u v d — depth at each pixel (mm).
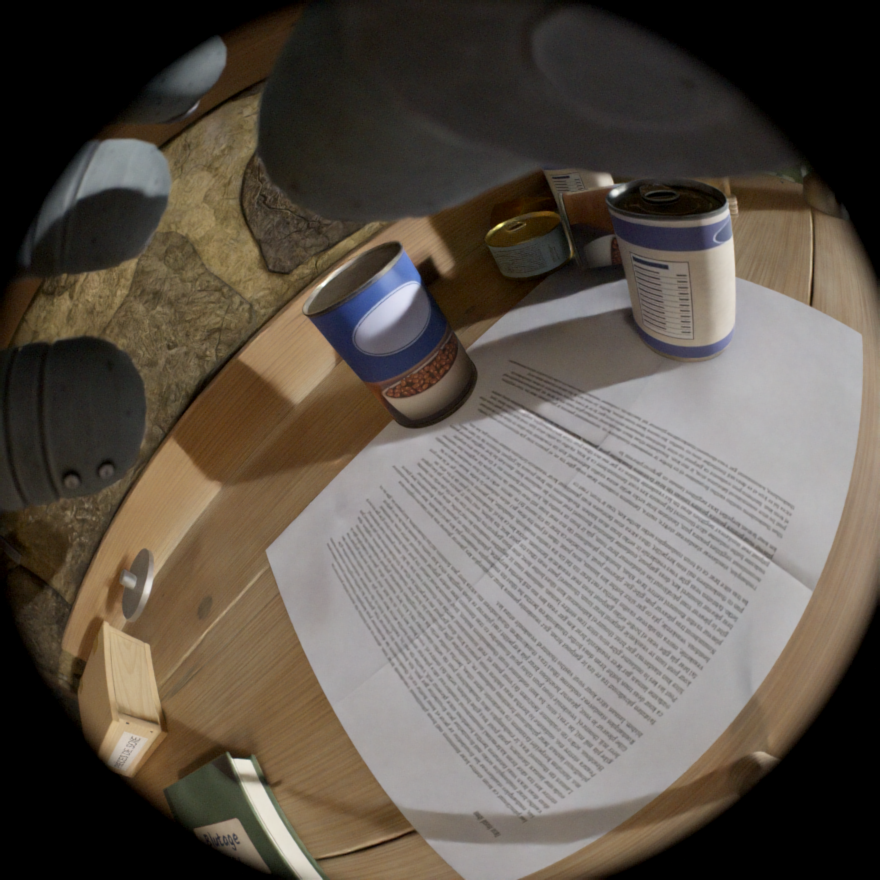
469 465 228
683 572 131
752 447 141
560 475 194
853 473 93
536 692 131
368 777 129
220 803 109
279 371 363
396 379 233
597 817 76
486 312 324
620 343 227
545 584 162
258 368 348
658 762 83
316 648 195
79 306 219
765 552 112
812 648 70
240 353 331
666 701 100
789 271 176
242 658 214
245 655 214
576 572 158
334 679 176
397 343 215
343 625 198
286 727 165
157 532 339
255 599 245
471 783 112
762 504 124
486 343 294
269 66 176
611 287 265
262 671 200
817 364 133
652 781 78
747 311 184
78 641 279
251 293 350
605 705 113
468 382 262
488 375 269
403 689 158
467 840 88
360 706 160
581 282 287
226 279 324
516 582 170
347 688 170
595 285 276
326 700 169
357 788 125
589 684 123
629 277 183
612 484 175
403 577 201
